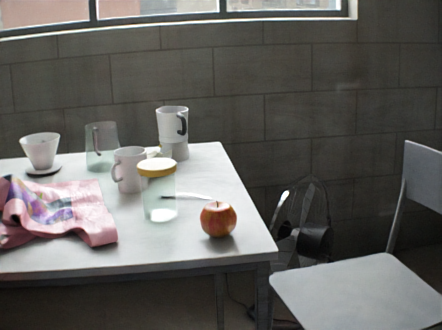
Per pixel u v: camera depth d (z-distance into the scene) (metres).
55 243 1.063
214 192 1.310
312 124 2.256
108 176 1.443
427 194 1.454
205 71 2.119
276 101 2.201
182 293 2.252
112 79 2.072
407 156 1.503
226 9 2.154
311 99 2.221
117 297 2.225
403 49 2.212
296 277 1.469
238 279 2.351
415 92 2.283
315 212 2.387
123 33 2.022
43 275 0.959
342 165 2.336
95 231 1.051
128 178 1.310
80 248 1.042
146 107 2.128
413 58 2.232
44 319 2.053
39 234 1.079
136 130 2.150
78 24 2.083
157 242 1.063
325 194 2.220
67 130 2.105
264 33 2.106
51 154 1.463
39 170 1.472
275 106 2.207
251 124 2.215
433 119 2.338
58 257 1.006
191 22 2.077
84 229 1.104
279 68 2.160
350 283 1.421
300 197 2.352
